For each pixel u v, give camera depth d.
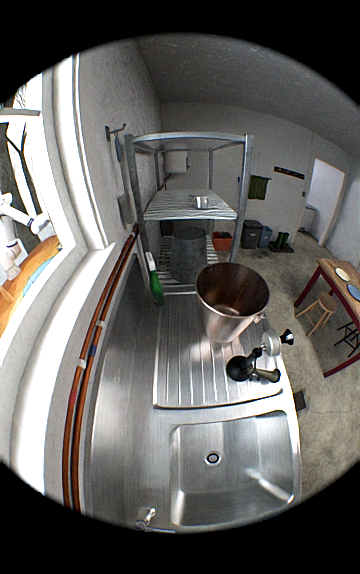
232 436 0.492
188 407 0.432
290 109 0.829
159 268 1.178
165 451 0.307
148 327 0.679
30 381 0.145
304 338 1.399
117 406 0.349
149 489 0.185
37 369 0.164
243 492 0.206
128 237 0.639
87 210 0.334
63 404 0.169
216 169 2.070
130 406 0.427
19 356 0.154
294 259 2.535
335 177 1.969
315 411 0.782
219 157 1.919
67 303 0.272
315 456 0.417
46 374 0.162
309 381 1.032
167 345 0.618
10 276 1.009
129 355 0.523
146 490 0.180
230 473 0.332
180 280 1.049
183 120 1.488
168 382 0.505
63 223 0.308
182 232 0.944
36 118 0.103
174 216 0.695
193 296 0.813
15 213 0.770
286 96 0.574
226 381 0.492
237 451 0.424
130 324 0.571
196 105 1.289
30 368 0.162
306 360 1.206
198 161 1.986
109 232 0.430
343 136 0.735
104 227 0.395
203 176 2.167
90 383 0.286
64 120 0.154
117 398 0.362
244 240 2.654
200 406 0.433
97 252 0.411
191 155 1.916
